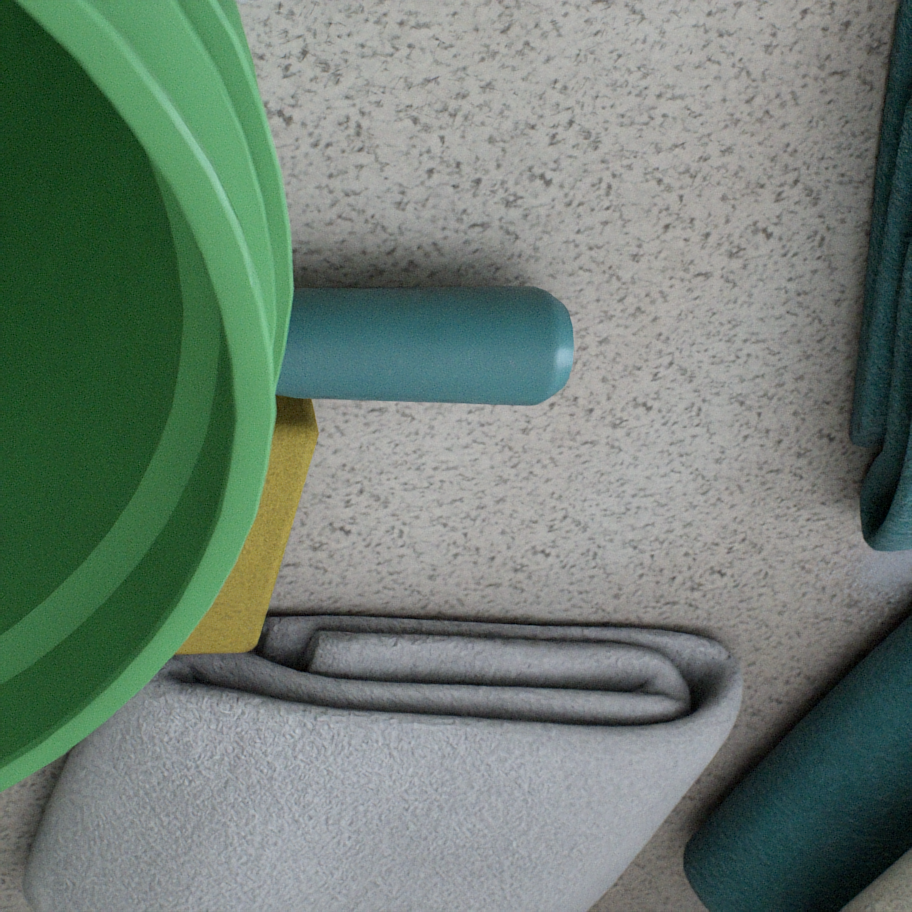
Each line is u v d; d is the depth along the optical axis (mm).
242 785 518
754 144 433
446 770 538
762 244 461
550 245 441
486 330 414
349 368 404
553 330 420
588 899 645
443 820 562
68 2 132
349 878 577
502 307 419
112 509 206
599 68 402
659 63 406
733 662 594
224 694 499
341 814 543
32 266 247
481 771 542
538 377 421
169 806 529
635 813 581
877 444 527
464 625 551
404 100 394
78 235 238
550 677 559
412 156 407
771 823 656
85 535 210
